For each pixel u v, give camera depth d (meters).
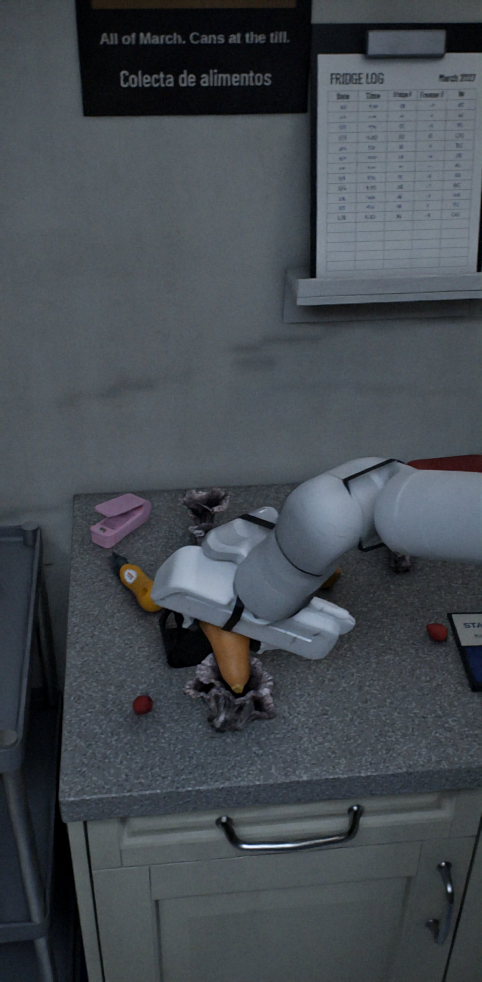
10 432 1.475
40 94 1.216
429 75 1.234
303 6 1.190
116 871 1.216
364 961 1.397
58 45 1.187
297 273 1.354
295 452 1.551
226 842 1.209
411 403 1.524
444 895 1.324
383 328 1.446
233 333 1.424
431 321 1.449
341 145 1.248
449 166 1.270
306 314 1.411
